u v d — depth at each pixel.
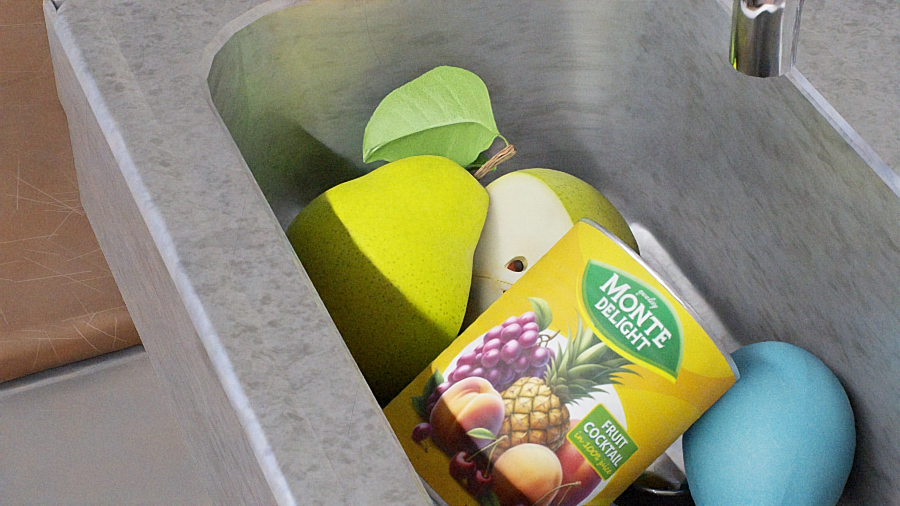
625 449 0.670
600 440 0.664
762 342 0.725
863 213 0.700
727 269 0.799
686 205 0.822
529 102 0.835
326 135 0.807
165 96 0.723
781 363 0.706
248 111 0.776
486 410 0.662
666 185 0.833
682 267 0.831
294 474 0.580
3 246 0.980
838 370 0.734
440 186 0.751
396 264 0.733
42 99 1.070
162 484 1.039
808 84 0.723
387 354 0.735
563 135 0.847
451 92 0.788
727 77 0.771
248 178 0.687
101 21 0.758
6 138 1.045
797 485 0.689
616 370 0.662
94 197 0.793
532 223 0.752
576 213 0.740
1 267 0.968
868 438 0.724
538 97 0.835
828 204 0.720
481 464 0.658
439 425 0.665
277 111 0.789
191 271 0.648
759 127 0.756
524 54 0.822
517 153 0.847
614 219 0.753
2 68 1.092
